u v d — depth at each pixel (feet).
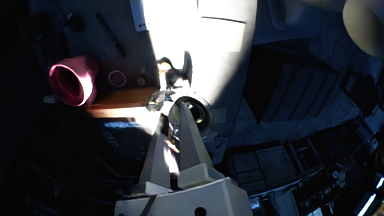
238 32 1.068
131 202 0.259
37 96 3.118
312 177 5.497
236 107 1.655
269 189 4.582
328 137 6.216
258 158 6.038
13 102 1.936
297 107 2.742
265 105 2.786
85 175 5.628
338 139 5.847
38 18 0.608
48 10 0.686
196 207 0.180
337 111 5.713
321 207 4.189
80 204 5.357
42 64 3.141
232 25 1.029
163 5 0.843
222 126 1.876
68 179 5.052
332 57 3.403
